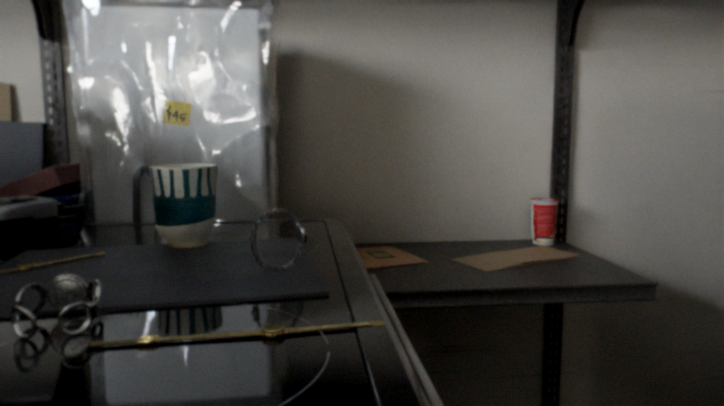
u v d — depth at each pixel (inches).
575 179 57.43
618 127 57.19
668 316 60.40
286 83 53.38
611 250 58.79
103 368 13.78
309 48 53.18
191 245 27.03
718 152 58.61
